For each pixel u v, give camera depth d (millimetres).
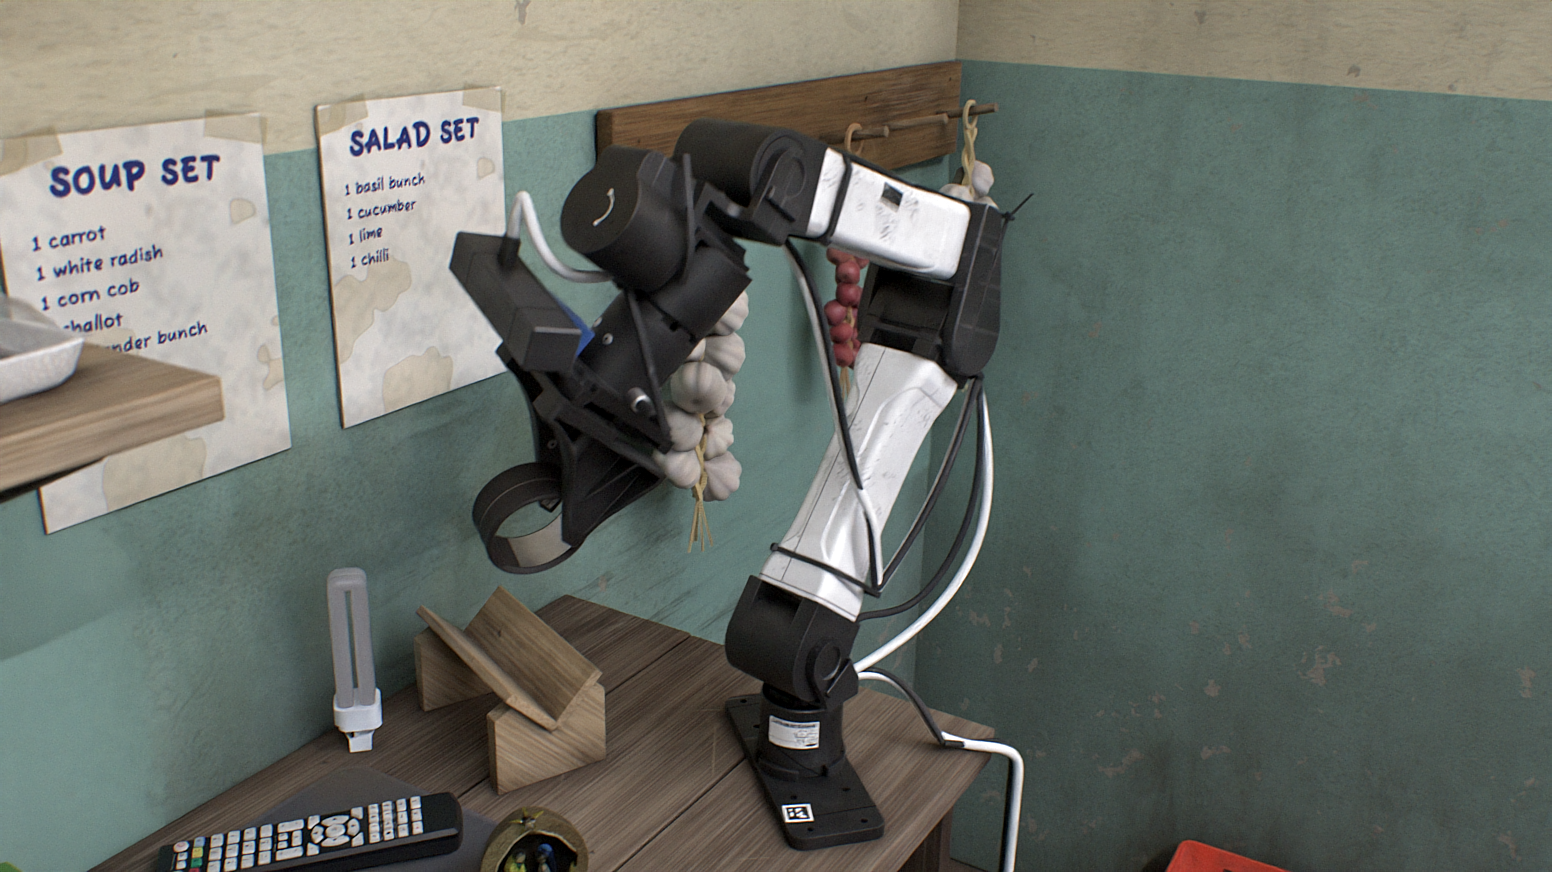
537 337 743
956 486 2073
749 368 1576
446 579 1202
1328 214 1701
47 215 825
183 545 960
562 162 1226
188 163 899
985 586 2096
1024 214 1900
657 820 1006
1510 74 1561
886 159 1717
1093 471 1954
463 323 1150
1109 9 1766
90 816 938
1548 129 1557
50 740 900
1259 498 1843
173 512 948
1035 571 2045
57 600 885
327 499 1066
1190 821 2029
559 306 775
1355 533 1791
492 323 782
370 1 1008
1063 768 2114
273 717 1062
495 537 906
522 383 858
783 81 1519
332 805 1009
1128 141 1800
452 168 1105
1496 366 1652
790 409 1679
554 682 1057
